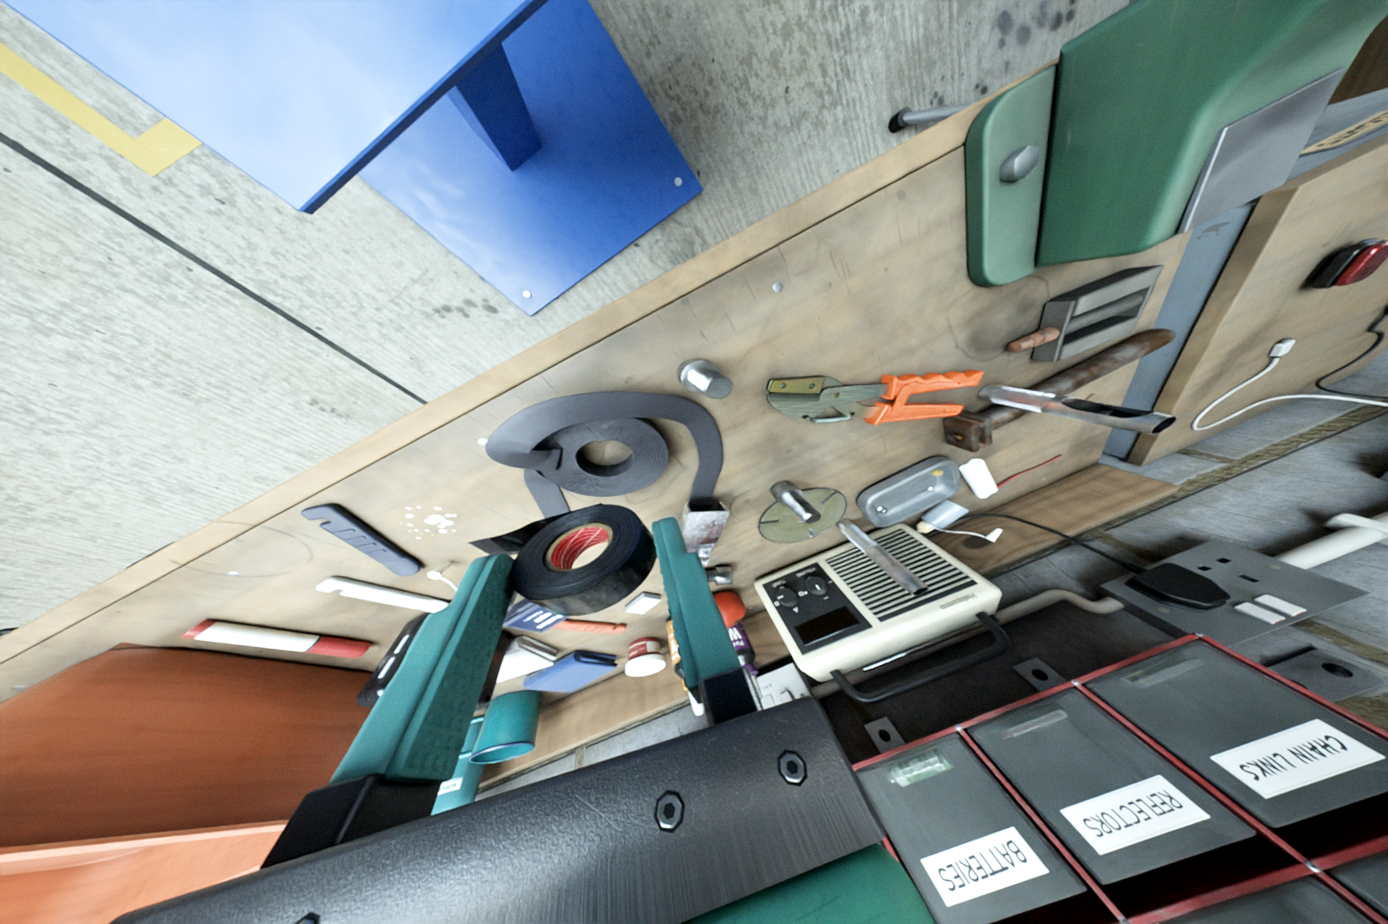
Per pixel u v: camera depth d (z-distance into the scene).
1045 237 0.222
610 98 0.685
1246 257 0.276
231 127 0.202
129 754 0.237
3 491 0.874
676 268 0.200
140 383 0.803
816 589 0.388
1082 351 0.299
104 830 0.212
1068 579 0.406
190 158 0.617
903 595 0.358
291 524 0.245
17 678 0.273
